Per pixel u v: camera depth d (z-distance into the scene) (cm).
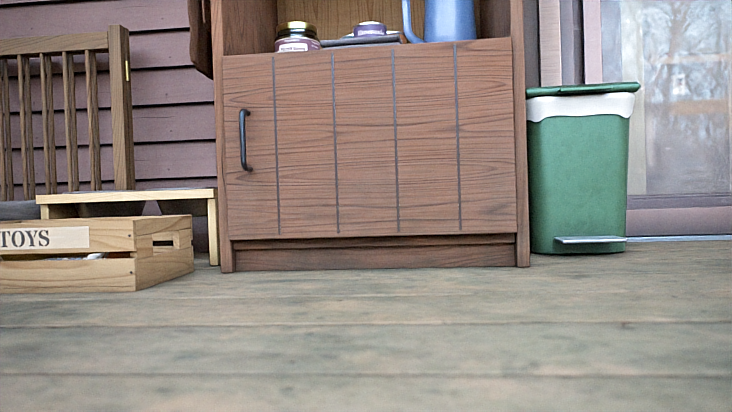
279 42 111.9
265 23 117.6
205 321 55.3
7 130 134.0
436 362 39.4
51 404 33.6
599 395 32.0
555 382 34.4
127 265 75.6
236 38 97.8
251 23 107.3
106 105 137.8
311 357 41.7
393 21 125.6
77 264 76.4
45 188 141.4
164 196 102.5
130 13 137.2
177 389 35.5
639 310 53.5
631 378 34.7
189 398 33.8
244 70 88.7
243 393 34.4
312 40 112.3
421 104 85.7
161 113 137.3
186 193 102.0
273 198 88.6
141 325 55.0
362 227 87.1
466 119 85.0
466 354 41.1
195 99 135.2
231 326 53.0
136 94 137.2
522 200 86.1
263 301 65.1
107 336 50.6
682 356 38.8
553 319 51.0
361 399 32.7
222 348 45.1
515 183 84.5
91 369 40.6
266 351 43.8
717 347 40.7
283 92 88.1
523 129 85.8
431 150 85.7
